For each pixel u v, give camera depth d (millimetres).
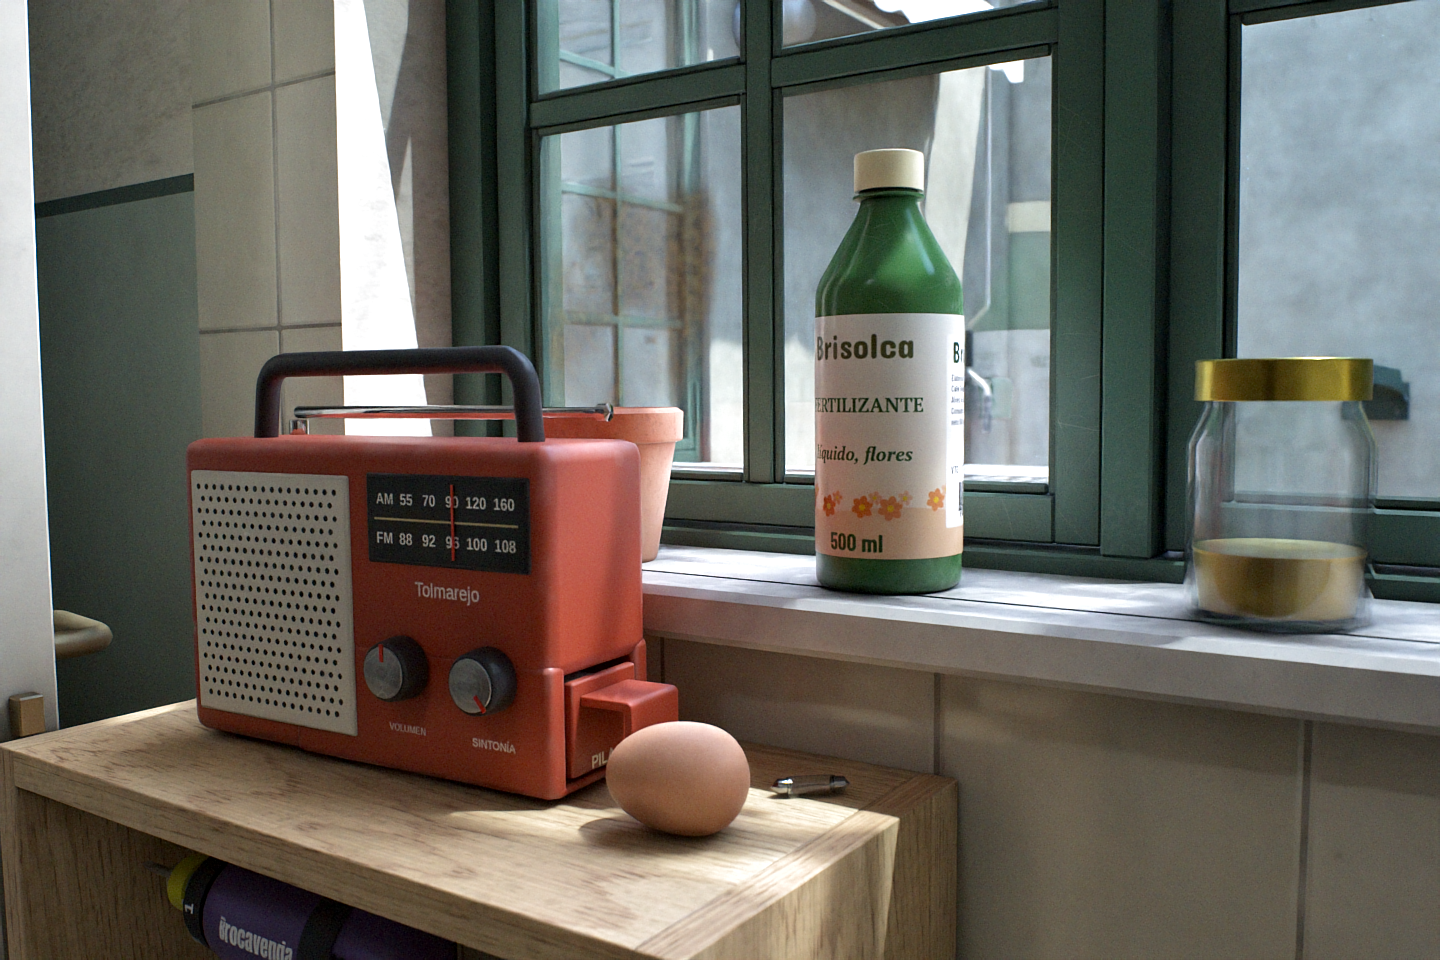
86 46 893
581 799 519
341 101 746
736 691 607
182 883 601
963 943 548
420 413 607
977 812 540
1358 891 455
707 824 461
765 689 598
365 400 770
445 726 531
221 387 826
